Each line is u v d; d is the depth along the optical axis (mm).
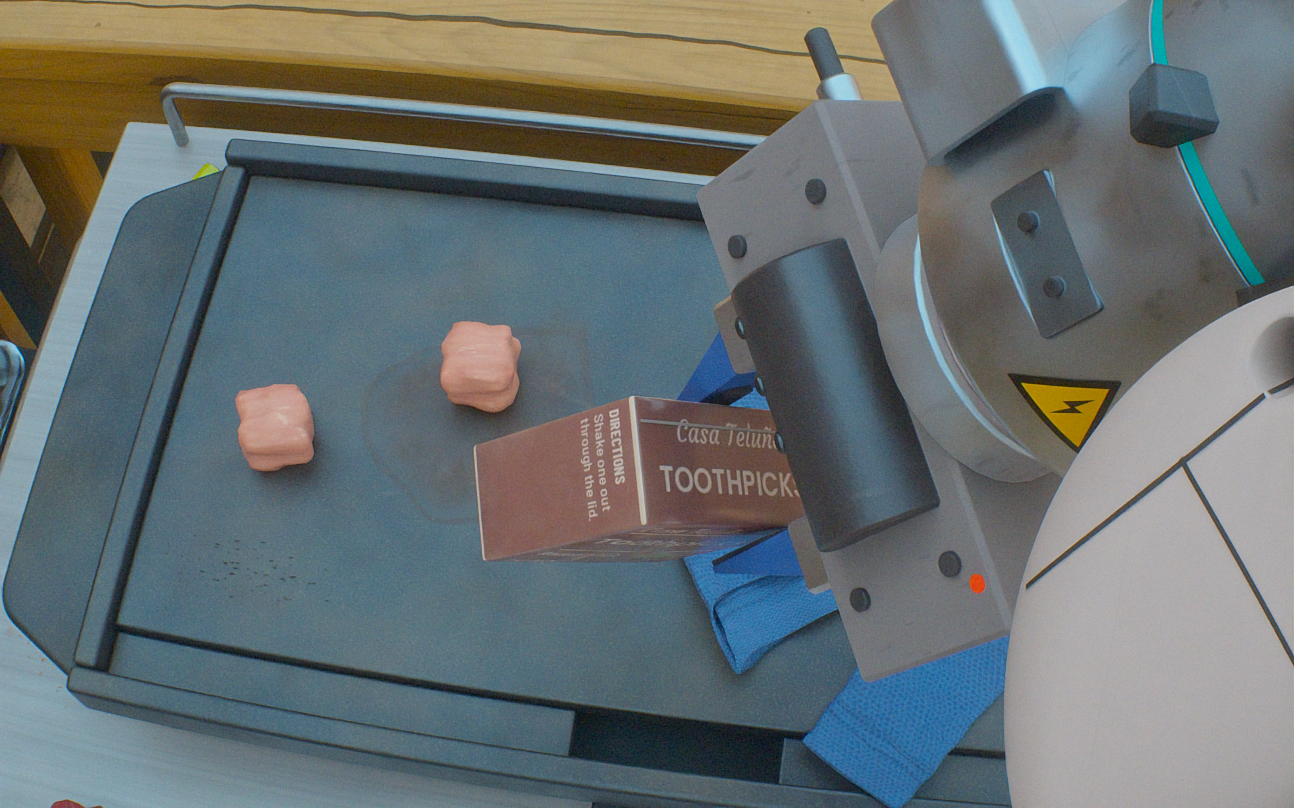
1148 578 143
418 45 796
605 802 566
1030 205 293
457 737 570
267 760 624
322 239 678
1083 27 309
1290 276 234
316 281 667
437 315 658
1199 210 262
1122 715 147
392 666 579
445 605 592
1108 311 283
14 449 698
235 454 624
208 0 816
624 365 646
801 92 779
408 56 792
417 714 574
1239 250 259
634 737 607
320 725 559
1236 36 253
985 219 303
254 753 625
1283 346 139
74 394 640
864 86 781
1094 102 283
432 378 642
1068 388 297
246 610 589
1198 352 142
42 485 618
